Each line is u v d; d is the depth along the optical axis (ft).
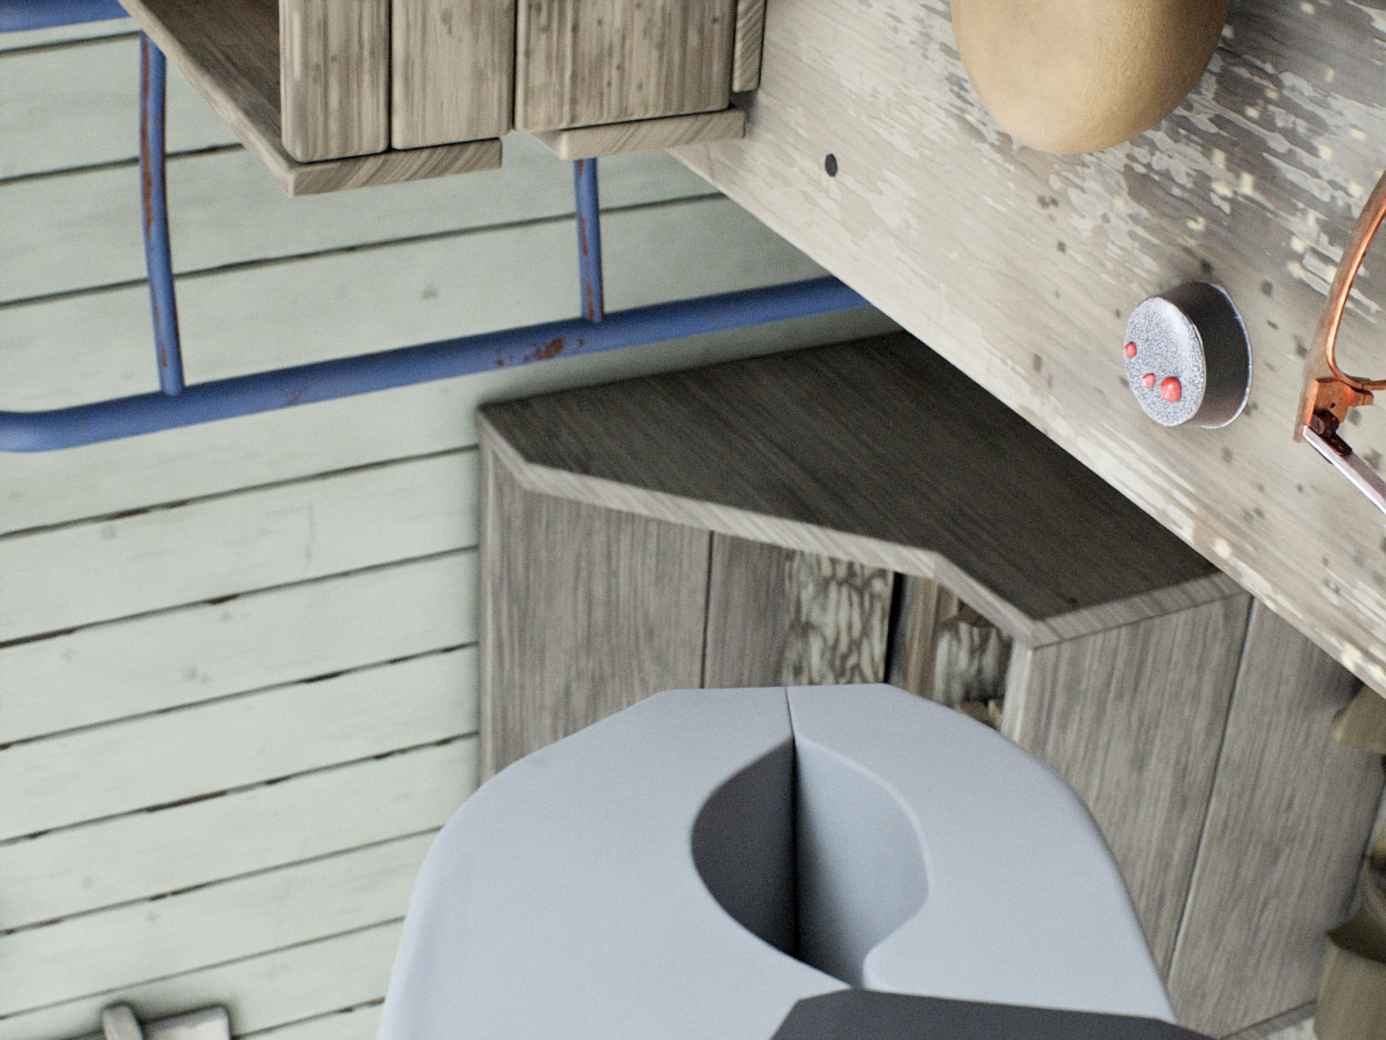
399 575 5.462
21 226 4.555
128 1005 5.685
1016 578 4.732
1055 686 4.713
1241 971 5.635
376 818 5.799
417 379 4.395
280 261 4.903
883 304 1.808
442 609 5.575
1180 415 1.417
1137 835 5.114
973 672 5.086
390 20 1.734
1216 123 1.378
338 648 5.480
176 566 5.146
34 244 4.589
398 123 1.775
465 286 5.158
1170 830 5.169
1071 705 4.769
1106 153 1.492
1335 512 1.347
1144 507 1.537
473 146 1.819
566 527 5.527
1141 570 4.790
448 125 1.796
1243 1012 5.743
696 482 5.036
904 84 1.711
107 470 4.938
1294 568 1.394
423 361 4.385
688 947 0.572
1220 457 1.443
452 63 1.770
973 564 4.775
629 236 5.306
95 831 5.390
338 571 5.371
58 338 4.722
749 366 5.592
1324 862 5.574
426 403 5.262
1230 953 5.565
